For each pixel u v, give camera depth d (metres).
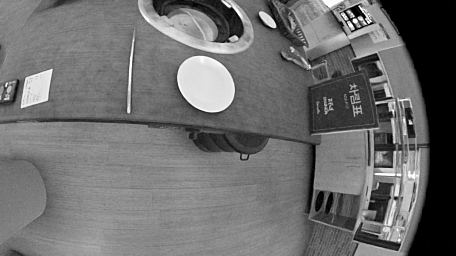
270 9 0.445
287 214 1.400
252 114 0.364
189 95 0.304
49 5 0.193
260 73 0.380
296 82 0.439
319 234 1.507
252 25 0.389
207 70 0.324
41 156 0.778
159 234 1.007
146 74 0.291
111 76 0.271
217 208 1.134
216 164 1.133
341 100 0.311
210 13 0.458
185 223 1.062
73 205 0.843
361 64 0.799
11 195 0.418
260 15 0.381
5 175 0.421
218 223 1.138
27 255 0.651
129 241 0.945
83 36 0.246
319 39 1.166
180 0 0.371
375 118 0.176
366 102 0.206
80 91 0.253
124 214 0.944
